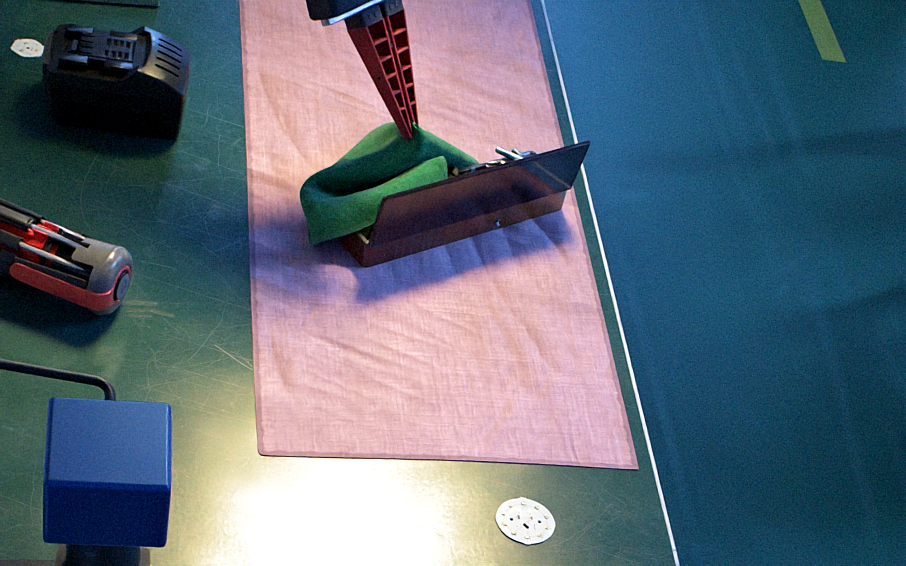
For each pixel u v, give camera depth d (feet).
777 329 9.225
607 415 4.806
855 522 8.385
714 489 8.320
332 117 5.422
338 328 4.797
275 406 4.547
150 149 5.129
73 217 4.860
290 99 5.435
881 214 10.139
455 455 4.575
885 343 9.351
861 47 11.340
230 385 4.566
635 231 9.512
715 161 10.120
